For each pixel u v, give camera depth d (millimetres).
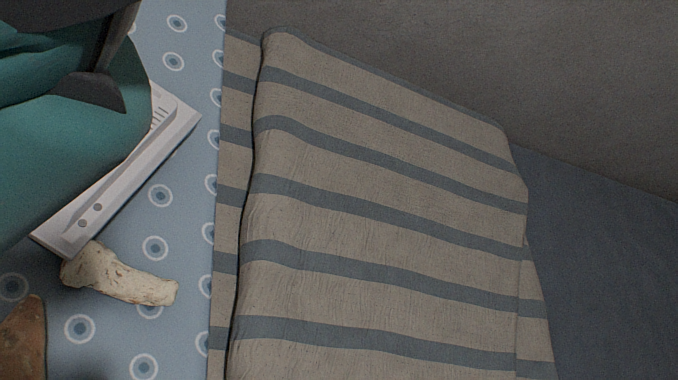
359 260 965
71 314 376
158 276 416
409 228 1054
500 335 1065
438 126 1215
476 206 1175
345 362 874
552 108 1510
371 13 1202
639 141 1662
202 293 429
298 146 990
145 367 387
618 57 1352
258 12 1186
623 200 1694
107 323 386
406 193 1086
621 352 1406
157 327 401
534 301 1183
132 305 399
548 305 1336
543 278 1363
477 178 1213
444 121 1232
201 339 415
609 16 1239
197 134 481
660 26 1271
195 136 479
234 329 824
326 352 864
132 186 395
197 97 496
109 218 382
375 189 1049
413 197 1091
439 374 957
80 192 53
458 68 1360
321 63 1108
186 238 439
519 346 1129
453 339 1003
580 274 1440
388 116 1146
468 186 1187
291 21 1211
